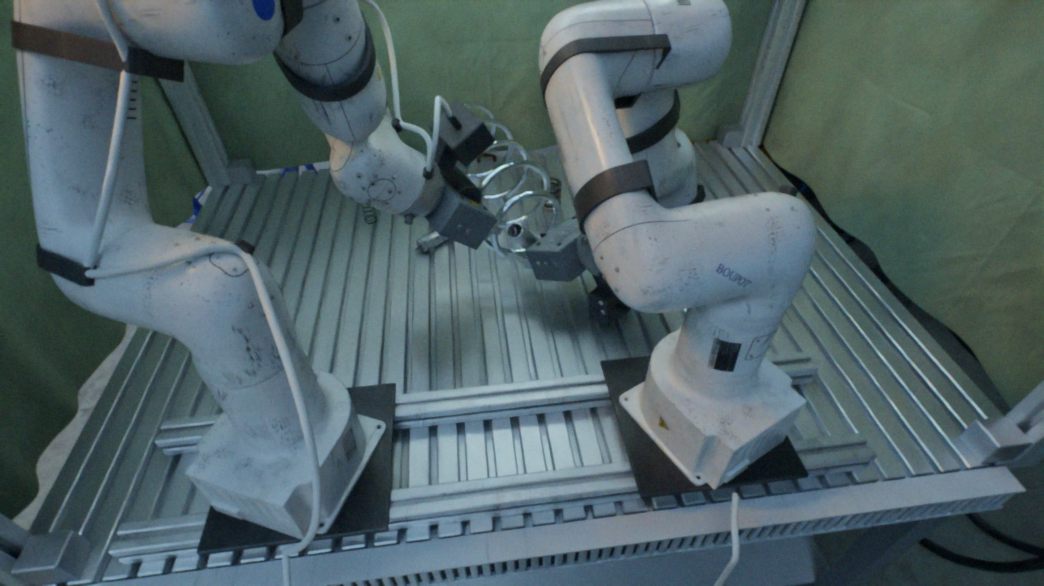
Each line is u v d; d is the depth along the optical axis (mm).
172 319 374
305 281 847
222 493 482
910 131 769
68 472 604
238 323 384
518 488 557
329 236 916
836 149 918
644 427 589
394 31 933
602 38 424
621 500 569
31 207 622
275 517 481
